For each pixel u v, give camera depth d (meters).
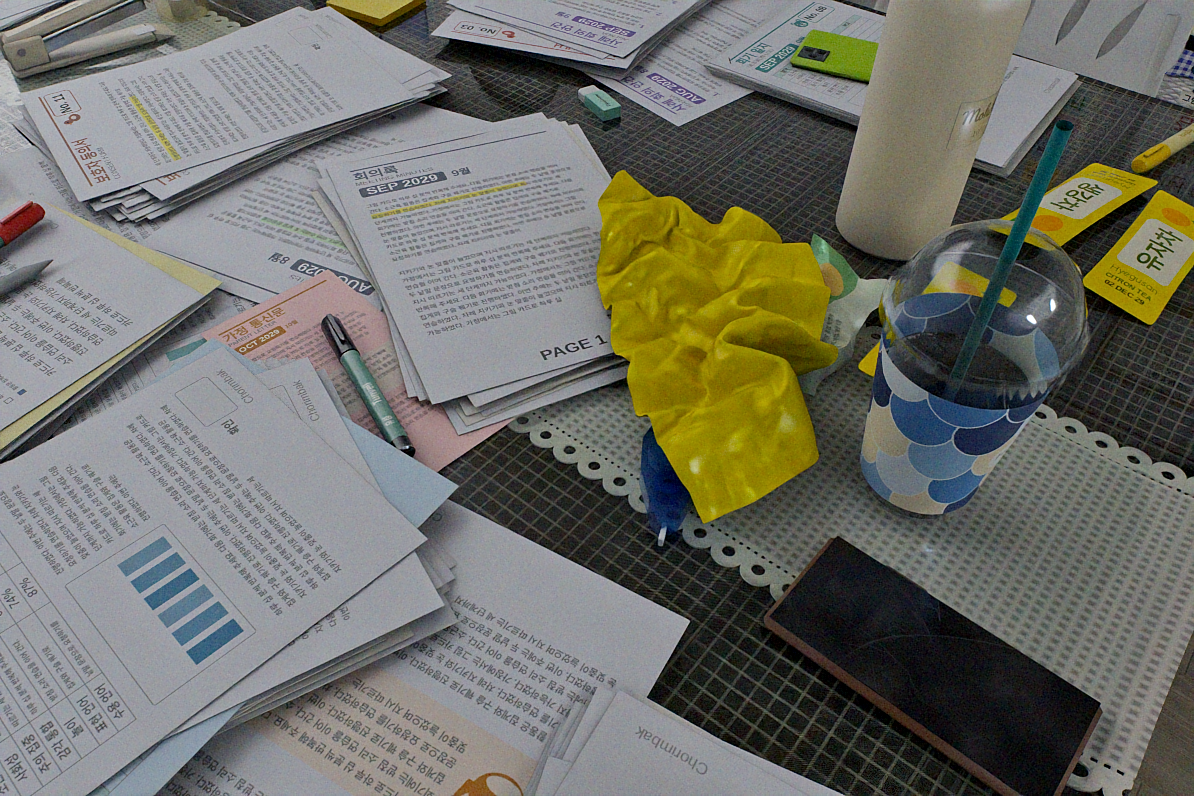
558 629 0.497
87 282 0.670
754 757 0.443
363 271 0.698
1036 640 0.503
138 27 0.963
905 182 0.673
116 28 0.989
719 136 0.858
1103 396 0.633
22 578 0.491
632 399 0.587
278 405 0.579
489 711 0.465
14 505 0.521
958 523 0.556
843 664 0.473
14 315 0.645
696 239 0.713
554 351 0.633
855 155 0.700
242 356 0.609
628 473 0.578
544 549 0.532
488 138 0.819
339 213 0.746
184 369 0.596
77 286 0.667
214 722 0.445
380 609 0.488
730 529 0.550
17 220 0.695
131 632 0.473
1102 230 0.765
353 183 0.766
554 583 0.516
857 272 0.722
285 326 0.655
